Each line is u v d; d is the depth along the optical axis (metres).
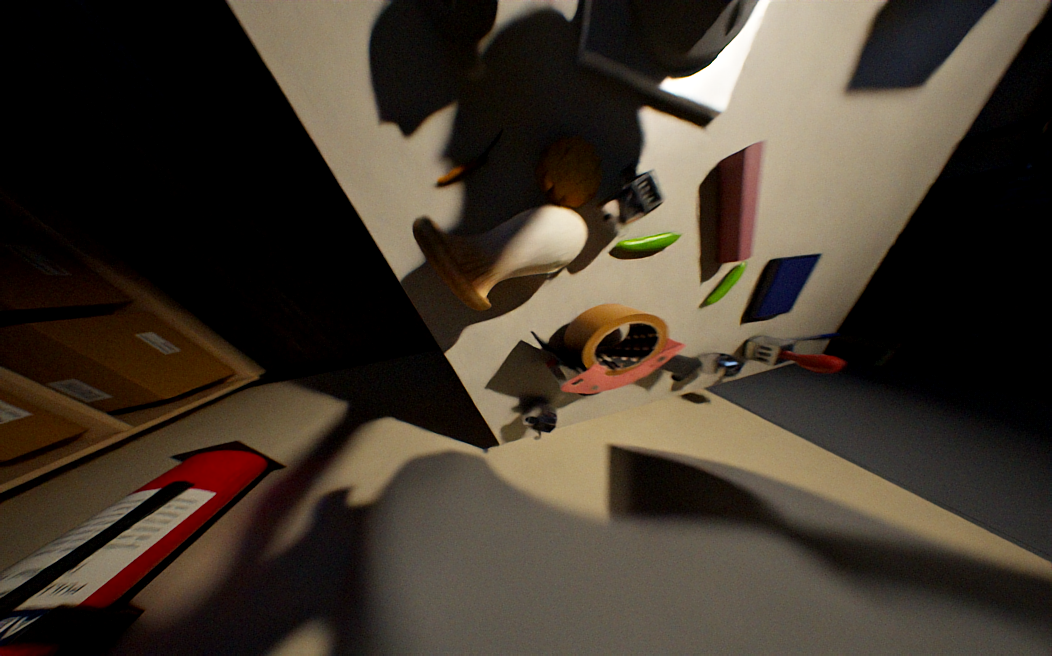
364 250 0.850
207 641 0.208
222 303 0.837
